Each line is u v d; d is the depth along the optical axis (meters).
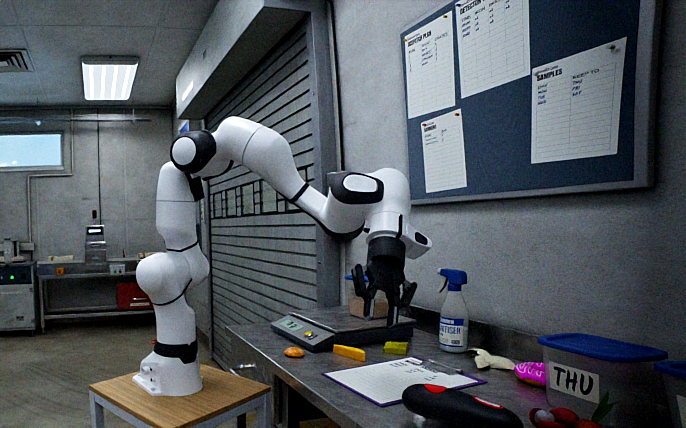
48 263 5.144
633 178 0.786
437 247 1.328
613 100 0.810
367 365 1.074
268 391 1.151
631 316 0.812
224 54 2.471
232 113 3.212
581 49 0.860
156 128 5.926
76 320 5.770
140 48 3.910
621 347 0.736
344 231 0.945
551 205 0.951
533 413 0.704
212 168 1.076
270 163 0.972
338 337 1.238
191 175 1.116
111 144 5.822
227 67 2.657
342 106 1.848
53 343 4.720
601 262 0.856
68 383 3.452
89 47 3.825
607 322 0.849
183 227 1.121
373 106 1.628
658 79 0.769
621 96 0.799
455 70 1.185
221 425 2.630
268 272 2.647
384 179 0.876
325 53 1.910
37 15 3.144
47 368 3.841
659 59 0.768
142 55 4.083
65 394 3.210
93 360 4.080
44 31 3.430
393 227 0.809
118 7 3.107
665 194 0.762
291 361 1.160
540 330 0.985
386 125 1.557
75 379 3.548
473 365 1.014
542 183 0.950
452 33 1.184
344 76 1.813
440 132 1.261
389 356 1.141
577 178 0.875
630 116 0.787
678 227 0.748
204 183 4.359
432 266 1.353
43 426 2.652
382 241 0.809
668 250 0.761
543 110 0.938
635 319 0.807
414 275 1.441
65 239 5.737
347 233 0.947
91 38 3.633
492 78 1.065
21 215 5.629
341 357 1.165
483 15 1.078
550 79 0.920
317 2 1.901
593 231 0.868
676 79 0.749
